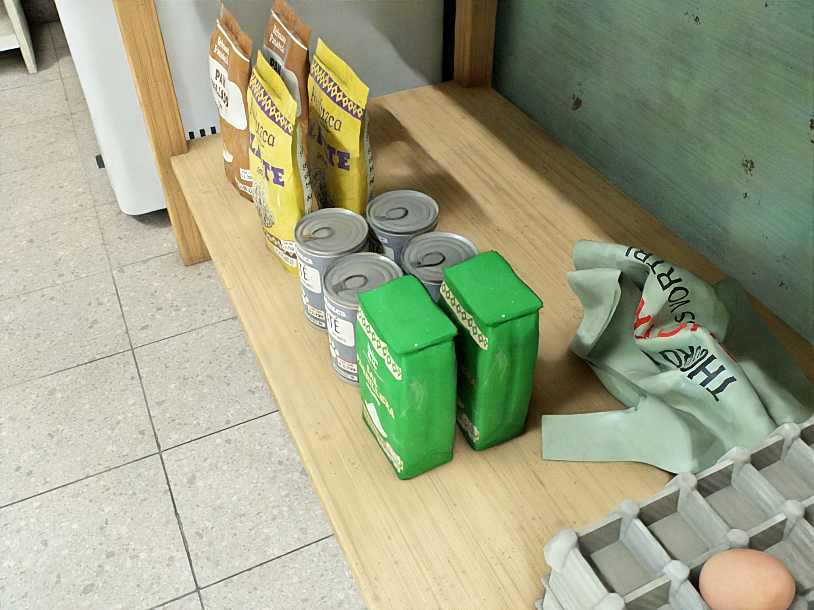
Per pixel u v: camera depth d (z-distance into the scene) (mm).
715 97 828
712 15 797
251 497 859
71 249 1221
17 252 1217
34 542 817
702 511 473
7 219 1290
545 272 848
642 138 964
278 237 834
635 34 916
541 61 1122
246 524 832
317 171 851
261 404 965
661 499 478
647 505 474
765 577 399
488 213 937
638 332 690
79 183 1374
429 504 621
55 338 1062
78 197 1338
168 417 950
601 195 965
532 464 650
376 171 1015
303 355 754
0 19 1748
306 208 797
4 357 1035
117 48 1042
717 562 424
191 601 764
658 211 978
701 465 613
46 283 1156
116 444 918
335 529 606
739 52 779
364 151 779
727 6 774
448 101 1169
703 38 818
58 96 1649
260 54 789
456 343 611
